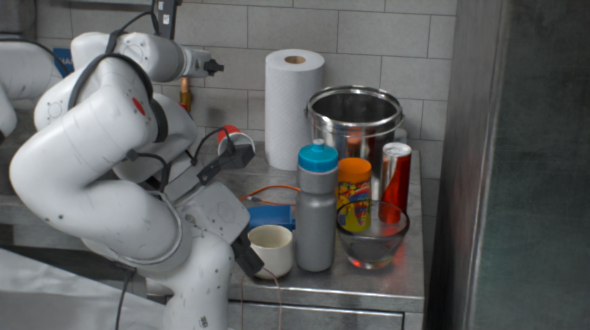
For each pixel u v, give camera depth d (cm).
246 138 218.0
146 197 124.0
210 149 224.3
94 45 158.5
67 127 116.3
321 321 179.7
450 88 214.3
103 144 115.7
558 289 146.4
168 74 164.7
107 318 174.1
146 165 152.2
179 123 146.9
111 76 120.3
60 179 116.7
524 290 147.1
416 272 182.6
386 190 193.1
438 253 220.1
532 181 138.8
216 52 225.6
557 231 142.0
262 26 221.7
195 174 161.1
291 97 208.3
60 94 126.5
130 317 174.5
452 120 203.8
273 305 179.3
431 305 232.1
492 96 137.6
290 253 179.1
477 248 145.2
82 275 257.3
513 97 133.4
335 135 194.7
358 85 209.9
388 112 207.4
